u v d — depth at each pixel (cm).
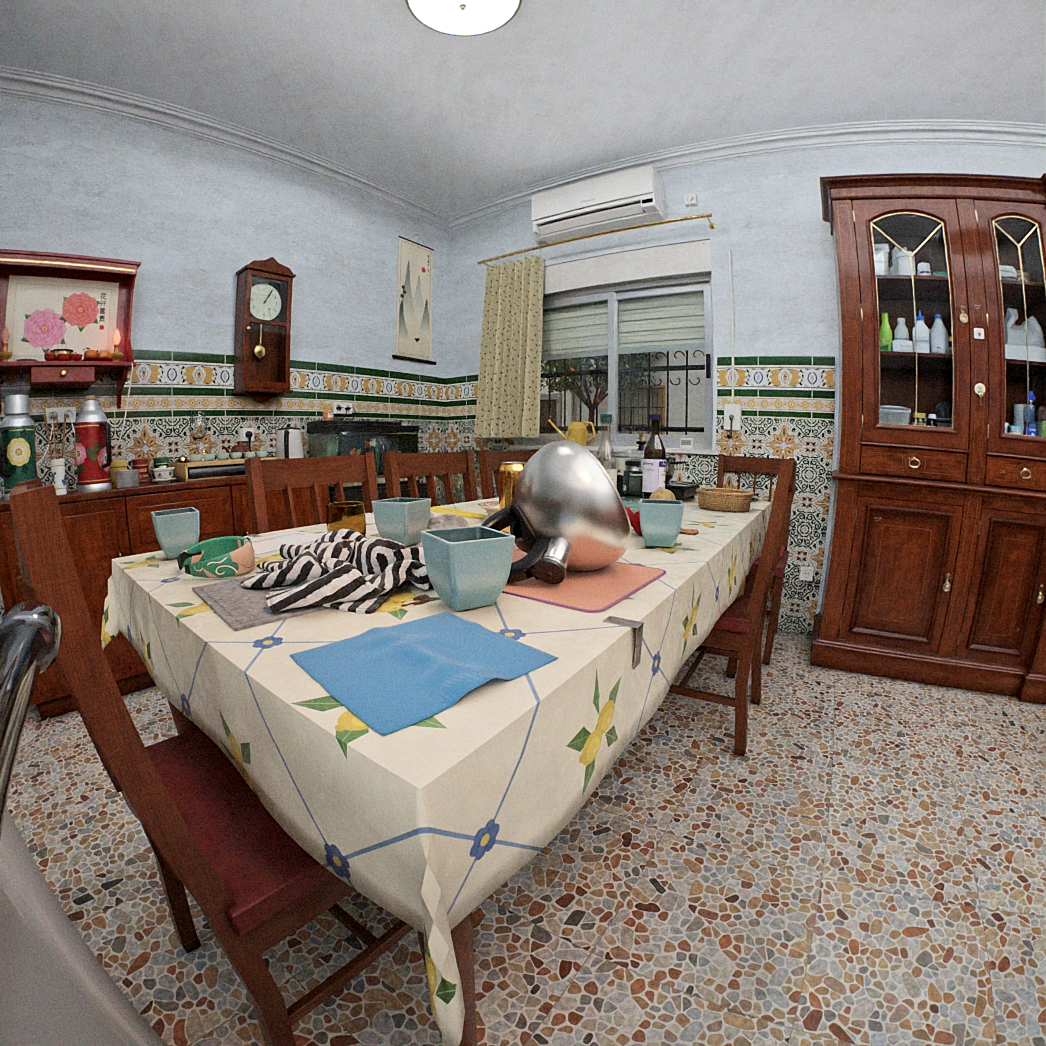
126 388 174.3
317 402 262.7
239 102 160.6
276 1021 41.8
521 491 69.4
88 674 29.3
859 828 96.3
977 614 149.0
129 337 166.0
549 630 51.1
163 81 130.7
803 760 129.2
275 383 226.0
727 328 232.6
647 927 78.8
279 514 207.8
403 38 138.0
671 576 72.1
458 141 220.7
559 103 186.6
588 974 68.8
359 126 198.4
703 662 205.8
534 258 278.4
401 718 33.1
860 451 178.0
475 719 33.6
